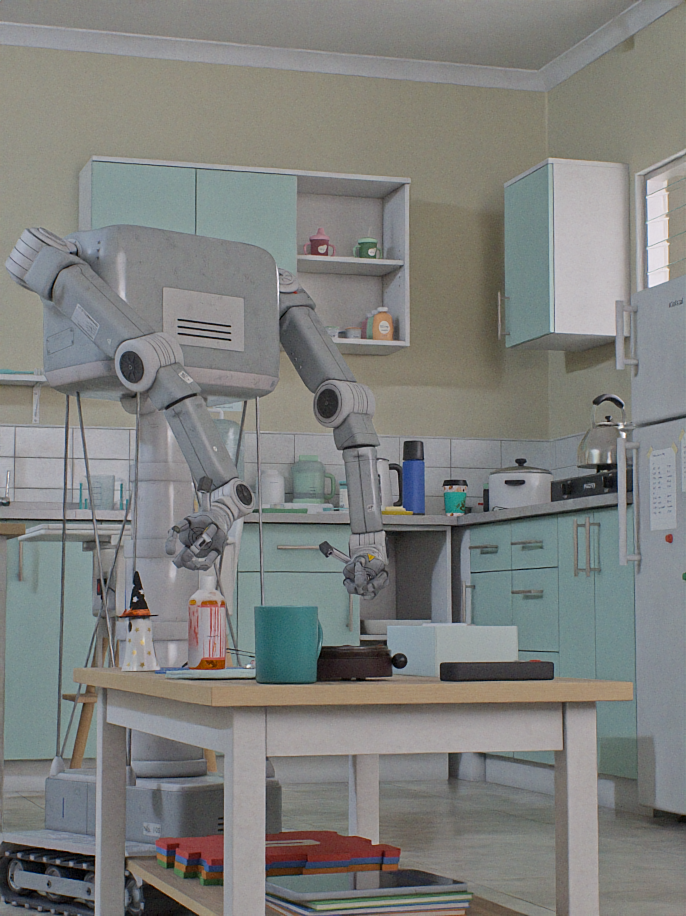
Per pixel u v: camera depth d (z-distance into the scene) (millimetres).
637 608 5144
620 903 3624
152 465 3611
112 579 4613
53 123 6770
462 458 7119
